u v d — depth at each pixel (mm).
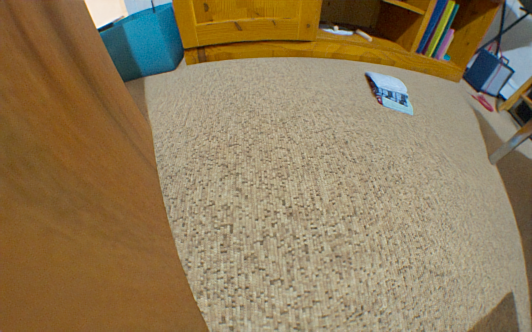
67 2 104
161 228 255
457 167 366
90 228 106
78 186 109
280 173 359
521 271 173
